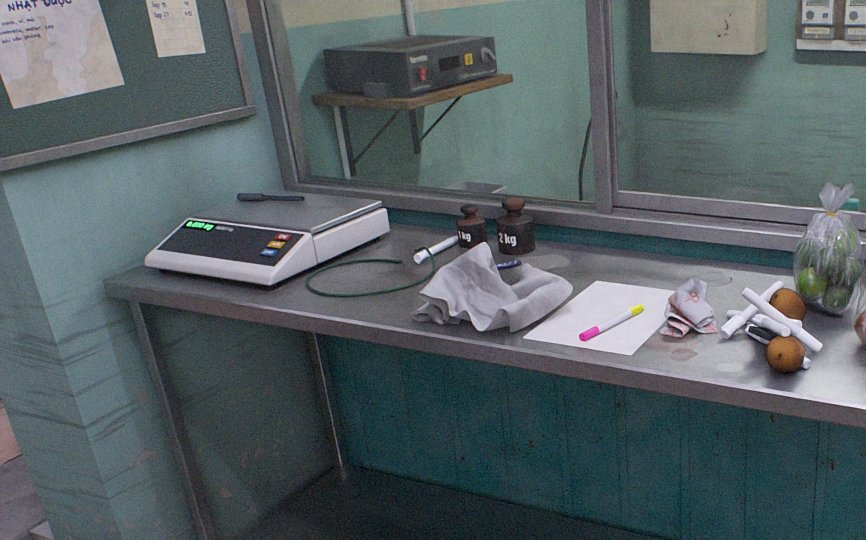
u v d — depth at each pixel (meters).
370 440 2.161
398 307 1.408
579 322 1.339
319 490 2.066
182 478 1.735
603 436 1.880
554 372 1.250
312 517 1.968
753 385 1.142
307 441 2.117
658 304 1.401
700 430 1.779
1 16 1.348
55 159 1.450
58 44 1.433
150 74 1.592
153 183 1.642
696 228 1.591
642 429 1.833
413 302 1.427
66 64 1.449
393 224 1.830
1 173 1.392
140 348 1.664
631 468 1.886
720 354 1.230
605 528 1.916
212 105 1.723
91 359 1.575
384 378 2.058
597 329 1.289
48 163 1.458
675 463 1.836
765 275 1.518
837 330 1.299
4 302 1.521
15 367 1.588
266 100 1.859
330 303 1.428
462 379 1.967
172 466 1.767
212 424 1.845
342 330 1.375
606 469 1.913
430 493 2.048
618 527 1.967
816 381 1.150
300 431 2.090
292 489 2.091
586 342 1.272
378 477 2.113
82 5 1.460
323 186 1.893
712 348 1.248
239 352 1.886
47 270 1.480
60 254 1.497
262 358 1.949
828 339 1.271
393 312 1.389
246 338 1.899
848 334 1.286
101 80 1.508
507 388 1.928
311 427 2.123
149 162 1.629
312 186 1.895
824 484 1.714
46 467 1.684
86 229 1.534
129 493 1.684
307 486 2.138
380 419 2.118
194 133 1.710
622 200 1.670
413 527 1.929
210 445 1.848
